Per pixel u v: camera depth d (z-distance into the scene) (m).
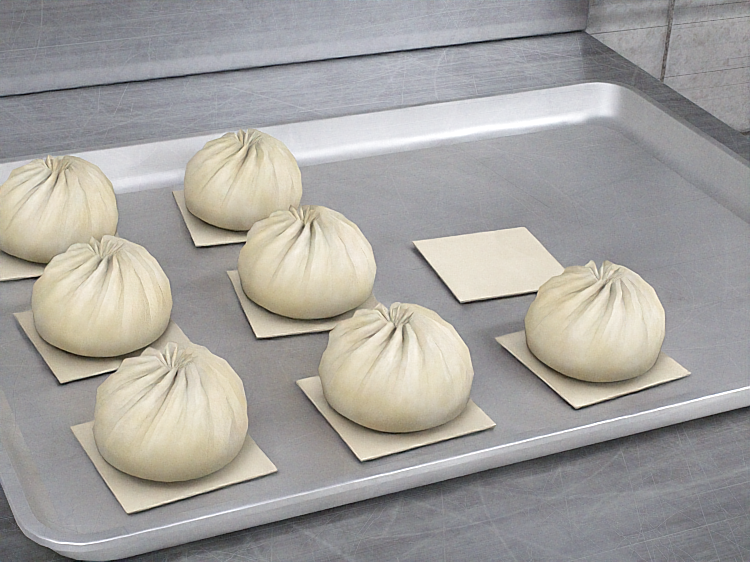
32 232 0.760
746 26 1.229
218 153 0.806
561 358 0.691
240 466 0.631
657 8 1.185
